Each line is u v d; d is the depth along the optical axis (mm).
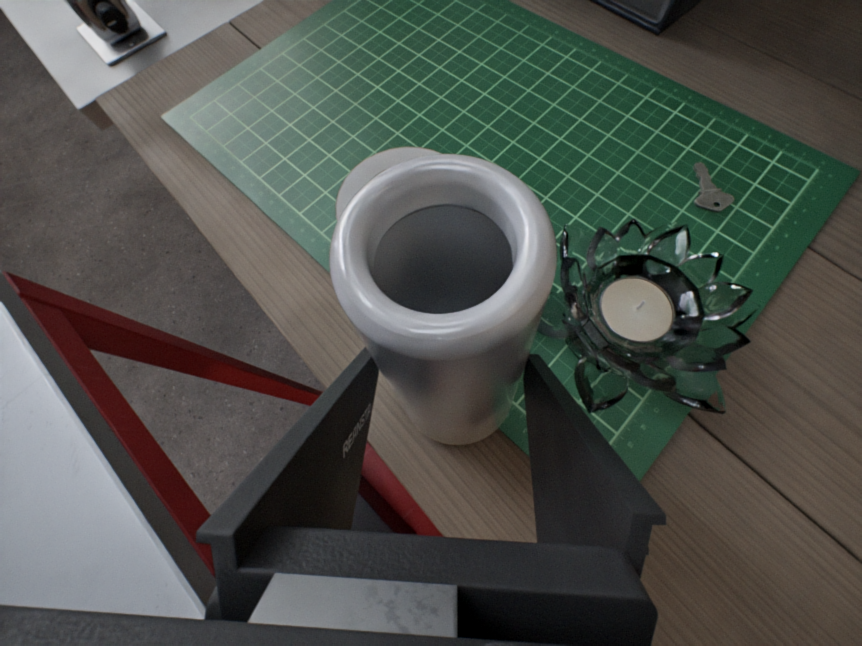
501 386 84
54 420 167
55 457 161
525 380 115
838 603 159
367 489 641
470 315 51
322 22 319
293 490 56
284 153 268
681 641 157
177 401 994
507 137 260
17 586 144
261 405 976
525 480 184
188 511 175
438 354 52
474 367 59
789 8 292
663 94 265
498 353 57
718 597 162
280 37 316
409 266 93
